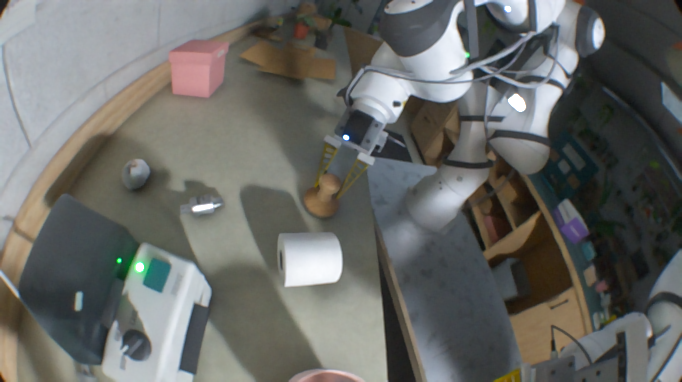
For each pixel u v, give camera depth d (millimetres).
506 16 205
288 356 209
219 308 215
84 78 159
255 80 583
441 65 234
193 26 445
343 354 231
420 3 176
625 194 3249
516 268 1295
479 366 351
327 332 244
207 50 376
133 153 285
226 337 197
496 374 341
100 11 113
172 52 336
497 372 345
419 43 207
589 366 69
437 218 555
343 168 454
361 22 4524
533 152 322
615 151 3714
